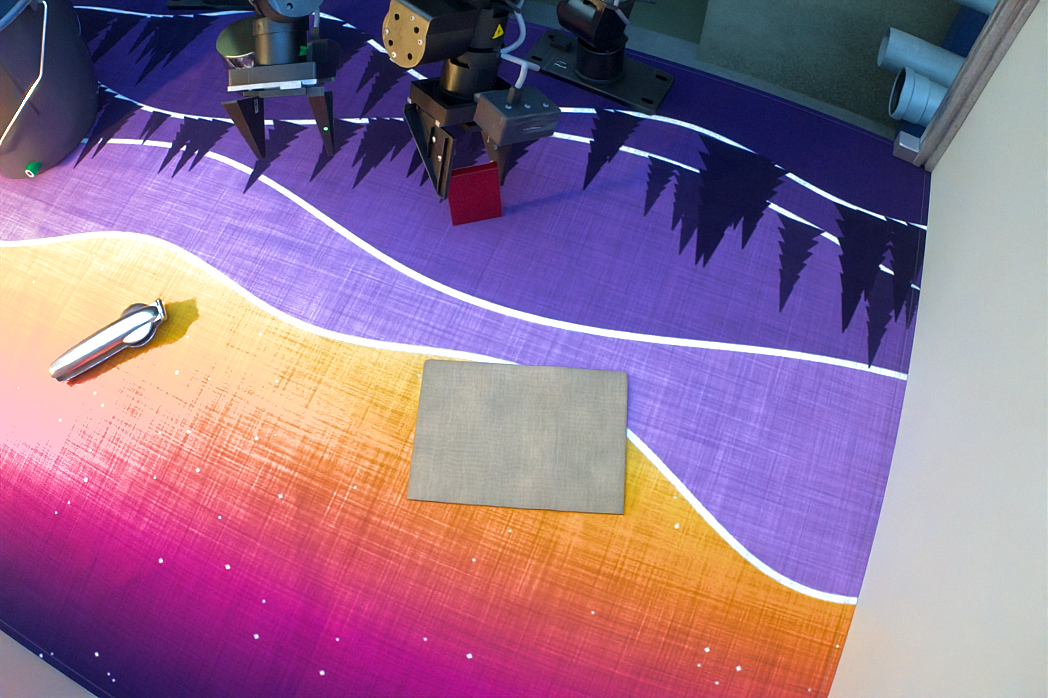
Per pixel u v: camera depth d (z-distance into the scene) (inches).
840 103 79.14
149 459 30.00
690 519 28.98
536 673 26.72
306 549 28.59
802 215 34.50
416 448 30.06
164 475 29.73
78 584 27.71
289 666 26.72
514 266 33.44
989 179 26.67
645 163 35.65
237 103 28.92
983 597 17.54
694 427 30.47
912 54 60.16
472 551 28.59
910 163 35.93
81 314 32.84
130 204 35.32
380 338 32.14
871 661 23.42
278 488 29.57
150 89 38.61
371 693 26.38
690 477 29.65
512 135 27.47
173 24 40.88
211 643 26.98
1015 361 20.50
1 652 24.18
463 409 30.69
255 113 30.88
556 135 36.34
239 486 29.58
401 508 29.27
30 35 28.95
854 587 27.66
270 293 33.07
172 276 33.54
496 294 32.91
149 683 26.19
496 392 30.93
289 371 31.58
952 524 21.44
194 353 31.95
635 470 29.80
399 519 29.09
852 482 29.39
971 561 19.12
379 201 34.91
